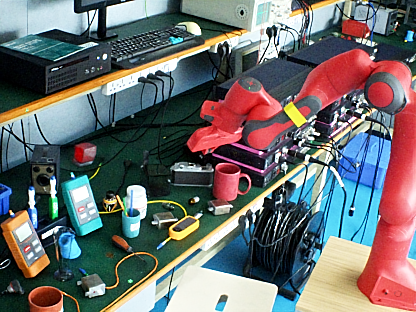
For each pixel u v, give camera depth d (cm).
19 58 179.5
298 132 241.4
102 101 257.5
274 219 280.1
